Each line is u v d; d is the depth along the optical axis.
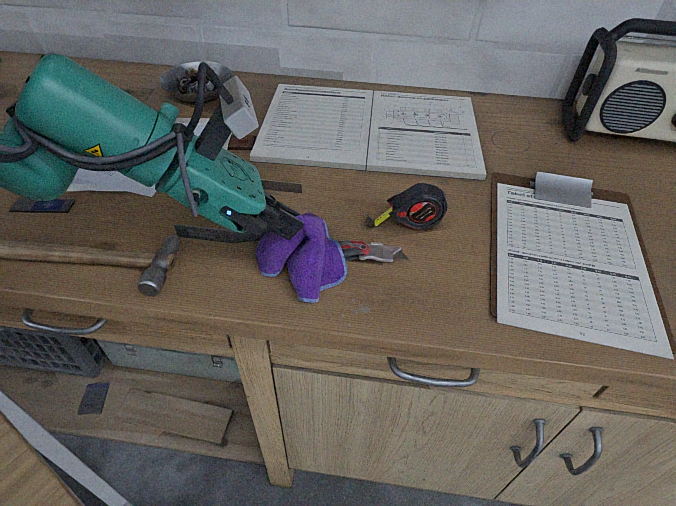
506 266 0.643
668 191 0.777
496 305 0.597
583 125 0.840
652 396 0.661
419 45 0.960
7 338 1.176
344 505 1.238
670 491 0.906
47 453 0.817
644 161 0.837
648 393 0.656
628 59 0.771
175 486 1.261
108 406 1.232
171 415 1.201
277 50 1.010
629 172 0.812
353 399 0.803
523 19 0.897
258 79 1.026
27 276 0.617
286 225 0.560
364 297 0.605
